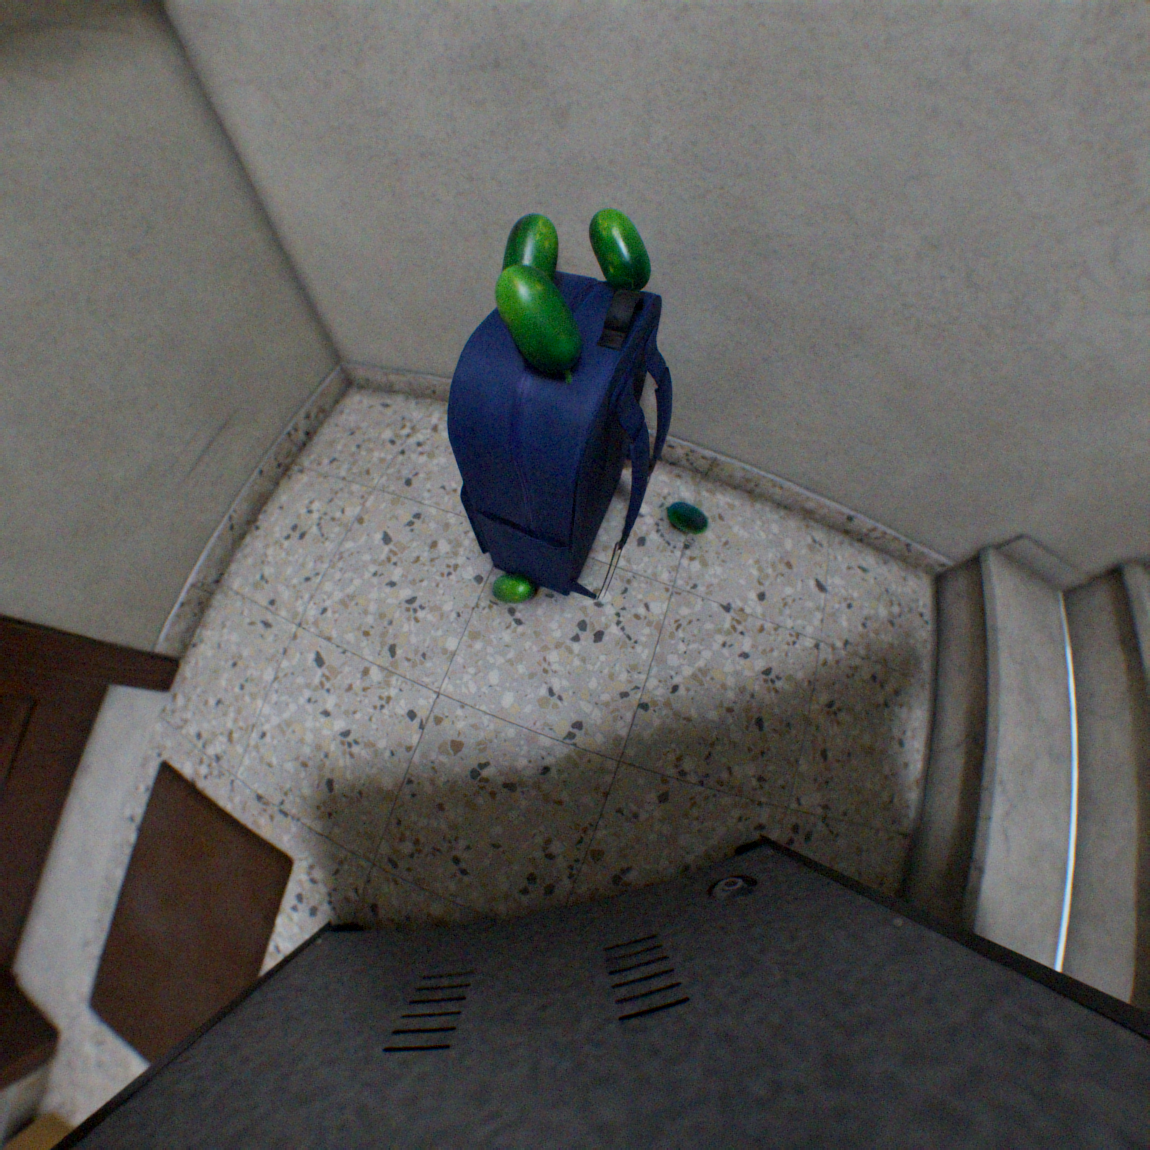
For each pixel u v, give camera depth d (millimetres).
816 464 638
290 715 601
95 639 429
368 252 503
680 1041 191
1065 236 176
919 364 382
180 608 591
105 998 354
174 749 558
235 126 296
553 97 258
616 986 471
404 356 741
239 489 668
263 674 622
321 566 698
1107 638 422
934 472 516
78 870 440
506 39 209
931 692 649
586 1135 129
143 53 172
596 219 284
